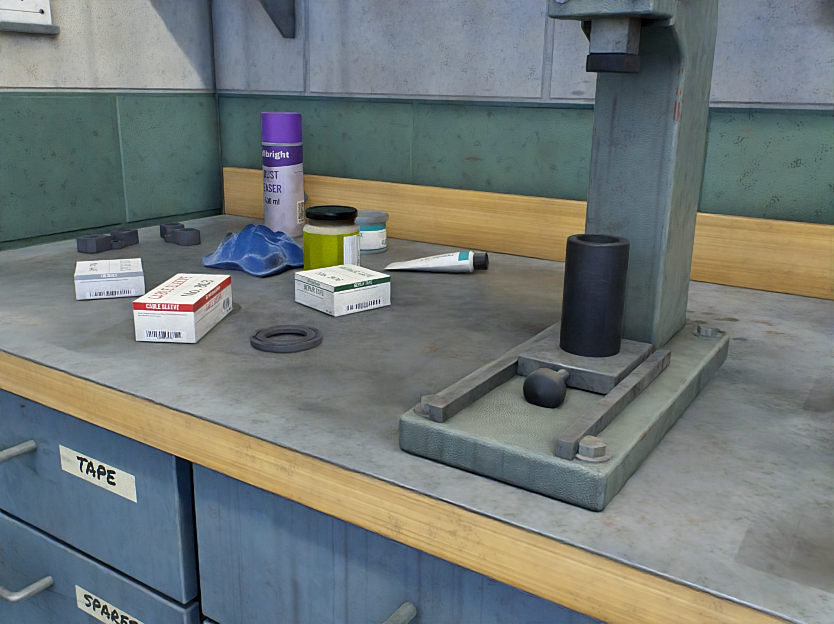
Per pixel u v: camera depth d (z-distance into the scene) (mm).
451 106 1211
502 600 493
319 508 549
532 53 1120
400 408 617
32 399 731
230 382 665
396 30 1234
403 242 1267
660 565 421
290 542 593
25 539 824
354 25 1275
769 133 976
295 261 1076
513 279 1037
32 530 814
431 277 1040
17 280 987
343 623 580
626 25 543
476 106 1187
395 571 539
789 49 943
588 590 442
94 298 904
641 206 639
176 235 1211
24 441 780
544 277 1050
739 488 503
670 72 604
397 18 1228
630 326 667
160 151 1392
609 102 635
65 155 1242
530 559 460
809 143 954
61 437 740
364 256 1159
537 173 1157
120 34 1289
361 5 1259
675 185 629
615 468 476
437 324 836
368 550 549
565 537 445
